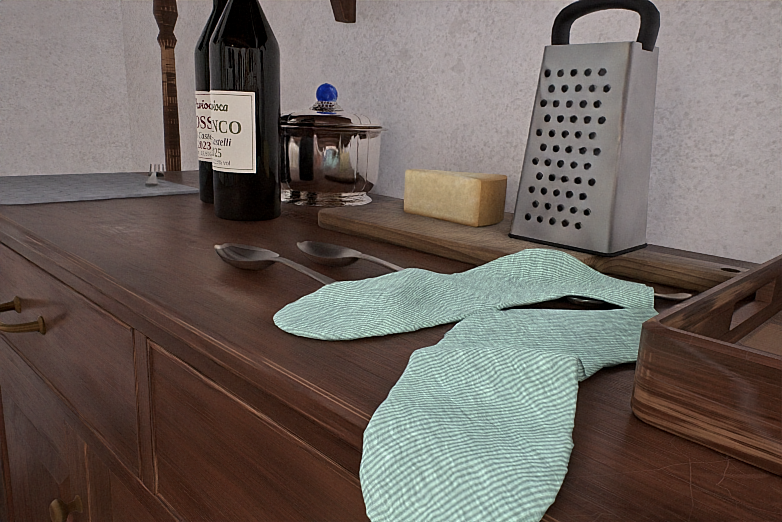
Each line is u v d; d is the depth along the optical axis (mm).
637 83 488
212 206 766
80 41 1459
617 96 484
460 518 208
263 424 361
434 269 509
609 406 281
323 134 766
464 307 399
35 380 715
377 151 824
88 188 835
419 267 514
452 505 213
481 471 218
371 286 416
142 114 1512
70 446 656
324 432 315
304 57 1034
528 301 413
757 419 232
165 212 711
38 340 687
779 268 390
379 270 498
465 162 823
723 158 600
